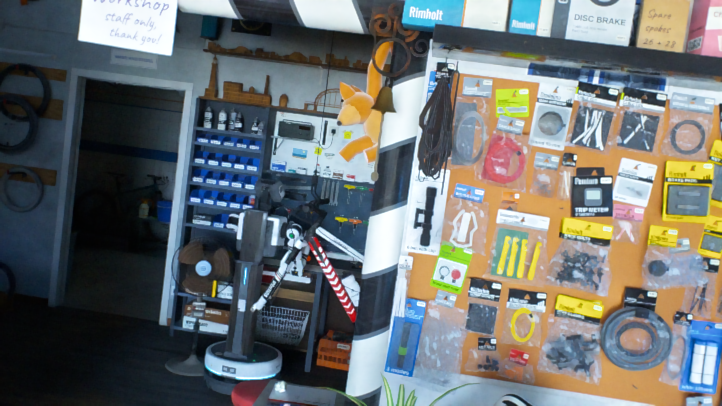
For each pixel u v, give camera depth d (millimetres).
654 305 1958
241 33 5658
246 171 5447
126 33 2067
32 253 5965
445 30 1766
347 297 3734
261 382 3311
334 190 5638
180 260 4811
